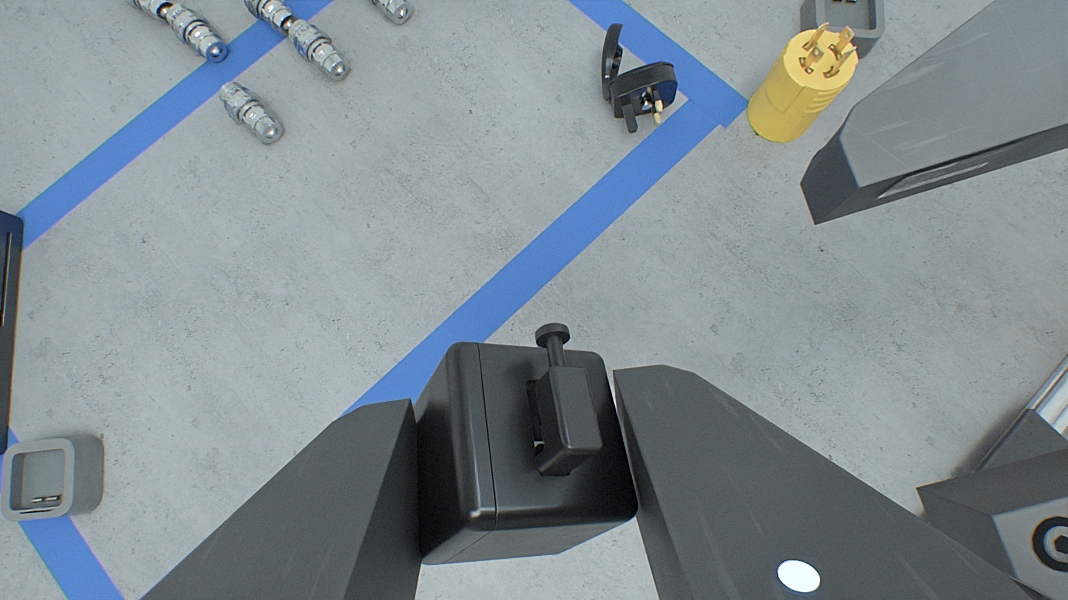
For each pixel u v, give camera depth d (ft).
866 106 0.327
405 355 1.433
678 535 0.232
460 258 1.484
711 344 1.410
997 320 1.397
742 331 1.415
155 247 1.523
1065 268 1.419
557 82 1.587
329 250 1.502
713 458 0.274
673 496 0.253
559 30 1.625
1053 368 1.365
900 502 1.312
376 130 1.575
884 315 1.410
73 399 1.438
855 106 0.329
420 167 1.545
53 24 1.700
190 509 1.368
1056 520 0.277
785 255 1.454
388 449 0.322
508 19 1.639
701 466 0.270
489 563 1.317
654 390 0.340
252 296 1.482
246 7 1.684
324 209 1.528
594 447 0.288
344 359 1.436
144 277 1.505
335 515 0.275
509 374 0.336
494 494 0.291
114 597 1.327
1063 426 1.271
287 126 1.589
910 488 1.318
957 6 1.598
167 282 1.499
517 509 0.291
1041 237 1.439
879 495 0.236
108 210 1.553
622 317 1.434
